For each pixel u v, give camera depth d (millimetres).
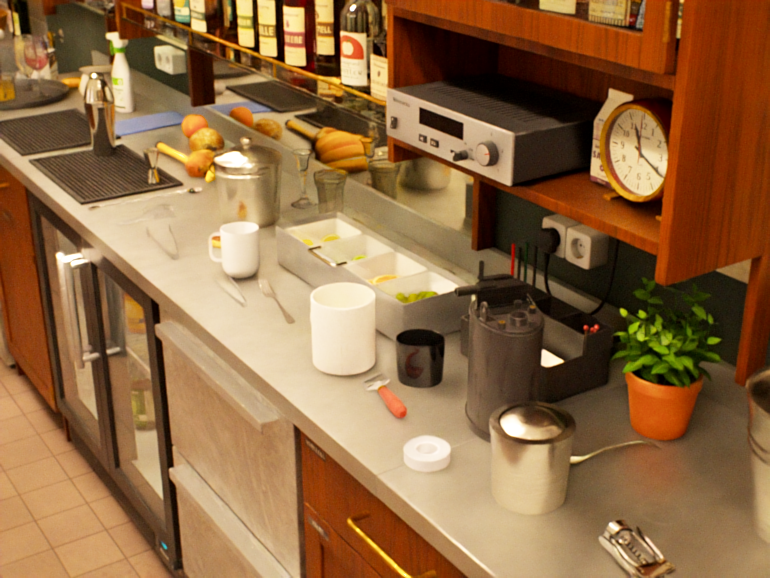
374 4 2506
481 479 1675
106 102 3092
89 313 2861
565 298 2160
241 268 2351
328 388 1934
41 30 4672
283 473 2020
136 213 2752
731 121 1548
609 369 1994
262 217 2639
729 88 1522
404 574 1619
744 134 1573
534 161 1792
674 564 1488
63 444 3460
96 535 3033
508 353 1688
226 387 2087
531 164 1790
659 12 1454
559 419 1587
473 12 1781
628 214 1688
